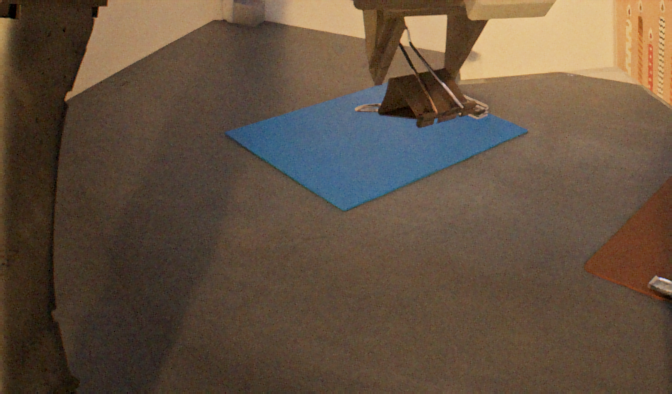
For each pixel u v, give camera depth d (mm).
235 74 1162
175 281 691
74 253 702
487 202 897
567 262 797
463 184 931
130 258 712
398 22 437
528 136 1068
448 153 995
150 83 1096
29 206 310
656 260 805
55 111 320
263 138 978
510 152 1019
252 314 665
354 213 846
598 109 1172
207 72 1157
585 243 833
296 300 693
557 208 898
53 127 321
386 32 458
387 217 846
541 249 816
